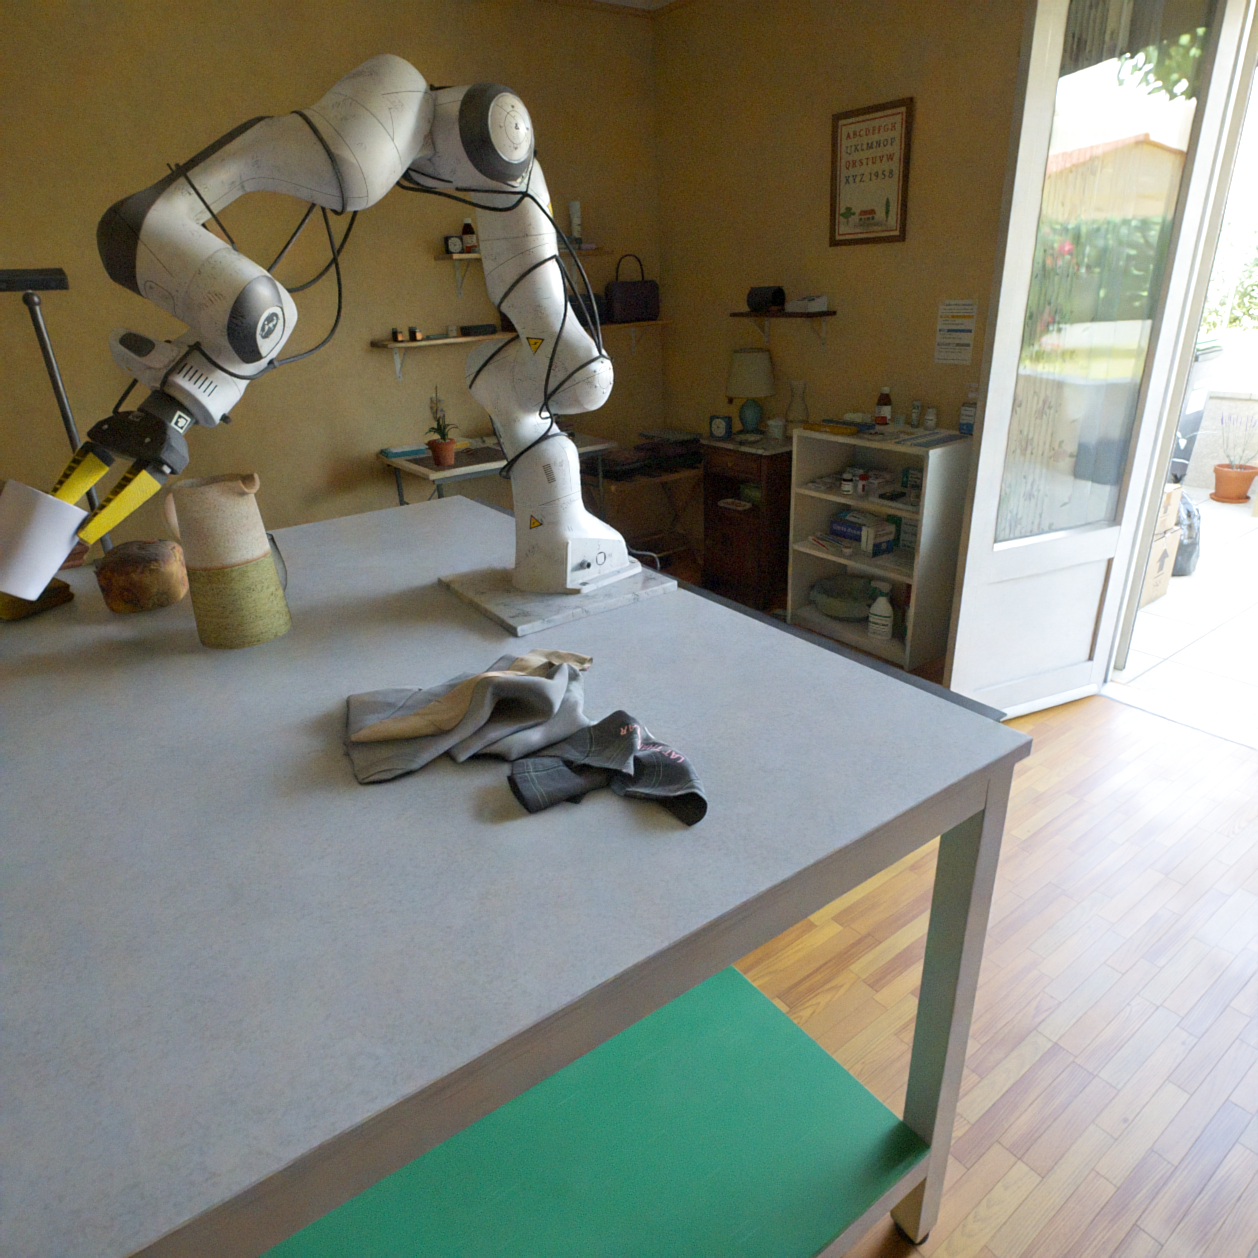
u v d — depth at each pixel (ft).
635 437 13.883
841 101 9.804
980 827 3.016
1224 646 10.015
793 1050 4.200
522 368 3.967
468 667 3.700
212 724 3.310
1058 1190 4.259
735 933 2.320
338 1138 1.678
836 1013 5.330
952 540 9.489
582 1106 3.966
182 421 3.010
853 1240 3.517
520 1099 4.015
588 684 3.493
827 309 10.767
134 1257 1.490
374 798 2.779
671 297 13.136
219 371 3.019
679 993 2.254
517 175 3.441
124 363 3.021
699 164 11.897
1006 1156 4.432
